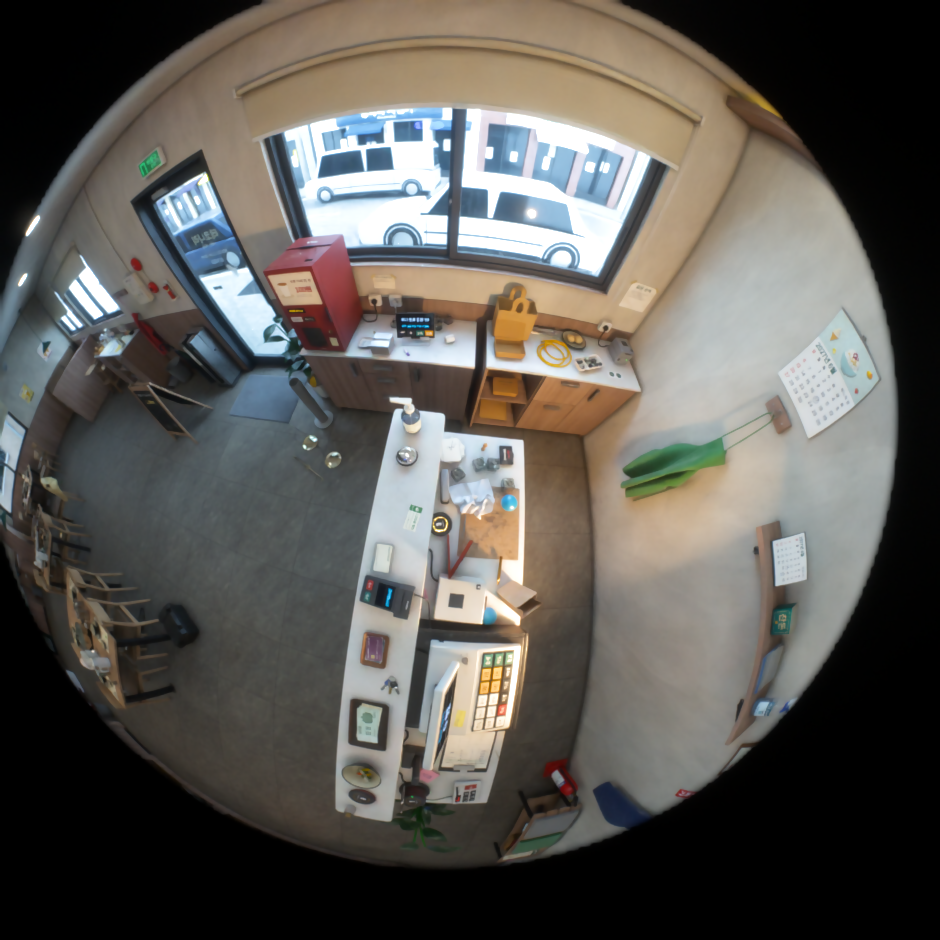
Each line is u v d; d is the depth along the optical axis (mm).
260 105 440
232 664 1050
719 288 721
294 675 1111
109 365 1853
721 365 768
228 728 671
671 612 771
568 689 1100
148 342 1971
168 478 1774
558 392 1564
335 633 1326
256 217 1000
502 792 578
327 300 1148
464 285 1411
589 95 401
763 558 351
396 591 641
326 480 1906
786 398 430
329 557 1606
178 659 912
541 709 1032
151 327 1786
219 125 457
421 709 492
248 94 364
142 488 1670
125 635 605
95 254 748
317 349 1471
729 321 696
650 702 563
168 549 1428
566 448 2101
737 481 638
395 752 377
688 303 948
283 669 1122
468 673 538
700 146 370
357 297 1504
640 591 1043
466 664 541
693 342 942
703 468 788
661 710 468
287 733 809
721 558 617
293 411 2228
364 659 555
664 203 705
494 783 652
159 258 1082
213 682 905
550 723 955
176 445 1968
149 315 1621
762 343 531
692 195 599
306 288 1052
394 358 1461
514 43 261
